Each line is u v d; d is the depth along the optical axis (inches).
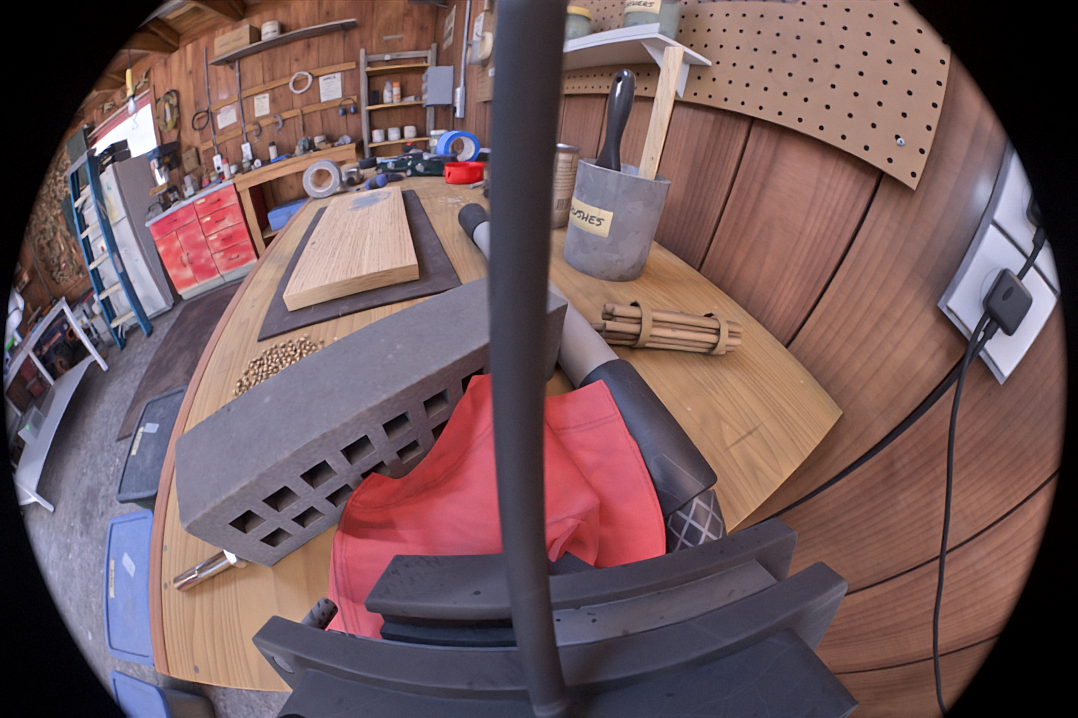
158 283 53.32
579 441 6.10
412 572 2.05
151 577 2.43
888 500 6.67
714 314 9.19
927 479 4.96
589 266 12.51
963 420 3.56
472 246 13.89
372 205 15.97
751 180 10.30
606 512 5.15
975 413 3.04
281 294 10.05
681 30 7.91
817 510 10.31
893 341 6.38
